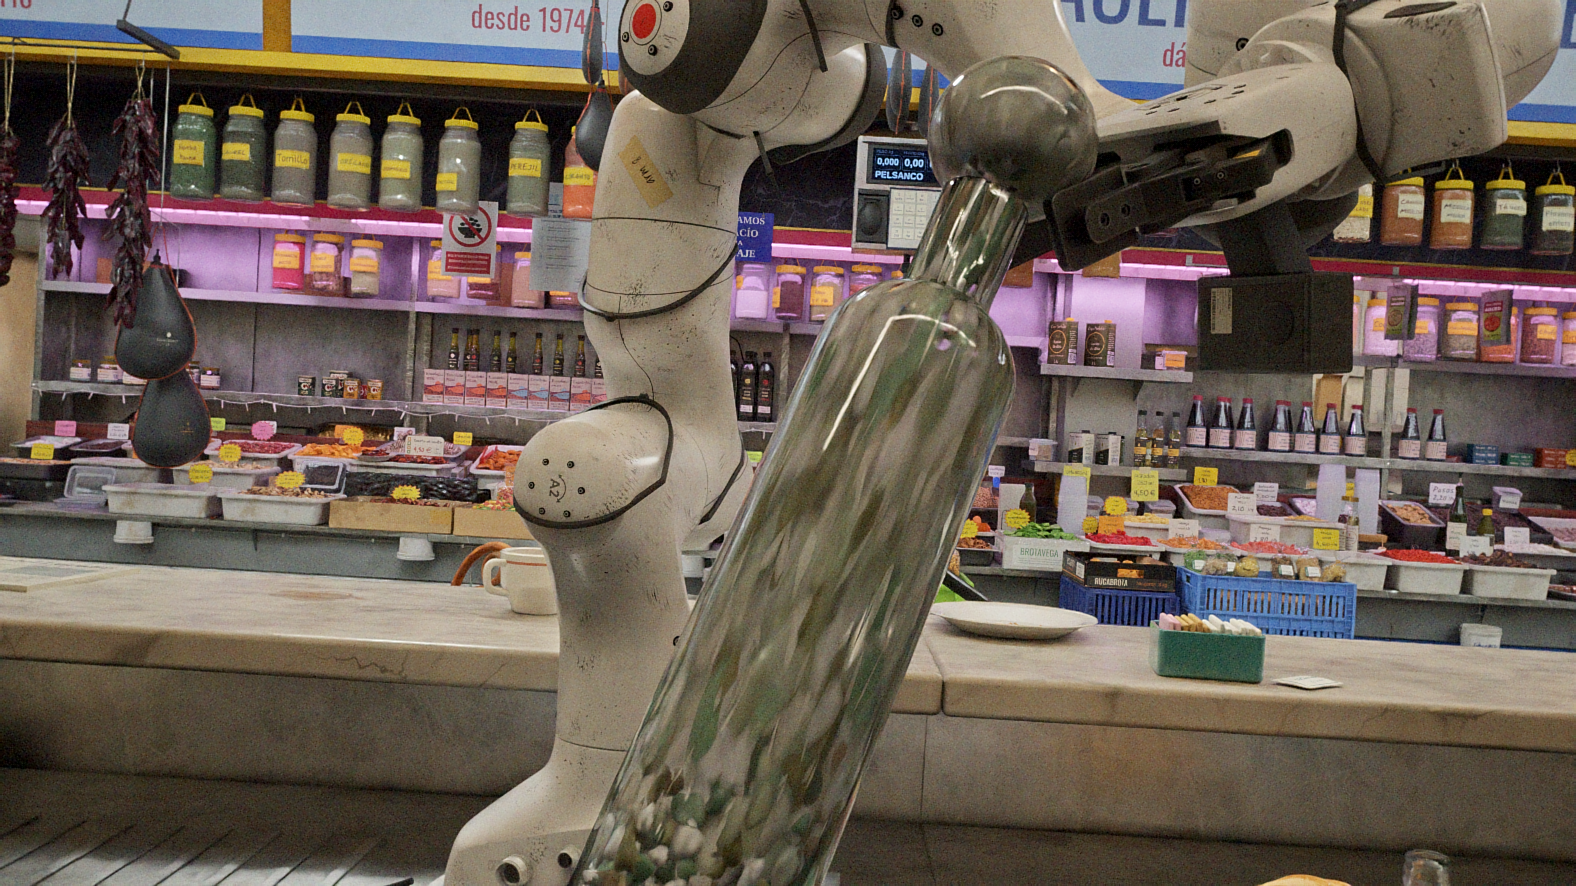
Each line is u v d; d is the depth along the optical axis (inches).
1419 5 25.85
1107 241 23.40
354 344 261.82
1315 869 56.25
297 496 214.22
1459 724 53.04
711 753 19.04
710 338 43.14
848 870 52.76
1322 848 59.23
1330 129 24.98
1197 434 249.30
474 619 59.75
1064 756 59.55
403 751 59.88
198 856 50.14
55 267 194.21
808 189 227.16
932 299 21.28
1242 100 23.75
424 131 227.69
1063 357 234.62
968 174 22.89
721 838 18.66
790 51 39.75
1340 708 53.08
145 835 52.09
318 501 211.11
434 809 57.43
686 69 38.46
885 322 21.09
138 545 213.88
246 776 59.97
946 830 58.67
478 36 199.28
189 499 212.14
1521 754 59.33
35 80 221.00
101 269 252.63
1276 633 184.72
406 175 205.20
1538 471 247.03
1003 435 260.75
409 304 248.73
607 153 43.17
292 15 199.29
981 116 22.52
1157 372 232.96
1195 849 58.02
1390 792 59.42
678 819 18.78
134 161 193.33
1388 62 25.85
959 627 64.07
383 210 228.02
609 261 42.61
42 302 250.39
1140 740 59.50
